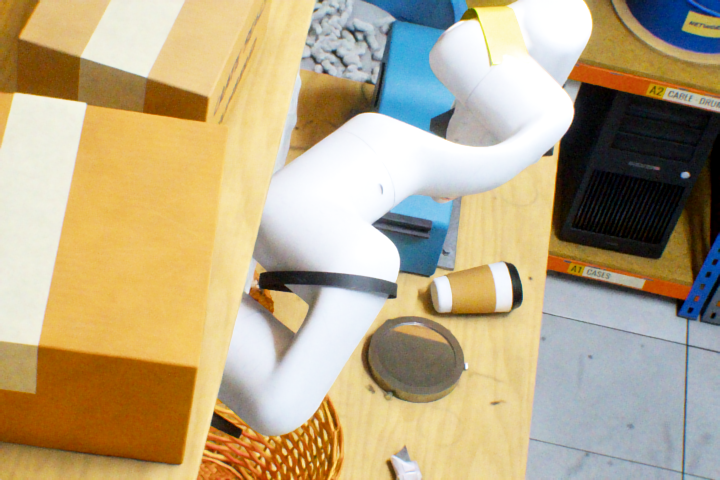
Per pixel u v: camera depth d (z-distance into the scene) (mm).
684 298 3453
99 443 1123
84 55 1217
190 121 1180
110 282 1084
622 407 3326
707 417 3344
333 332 1446
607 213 3363
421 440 2137
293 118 1921
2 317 1054
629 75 3043
